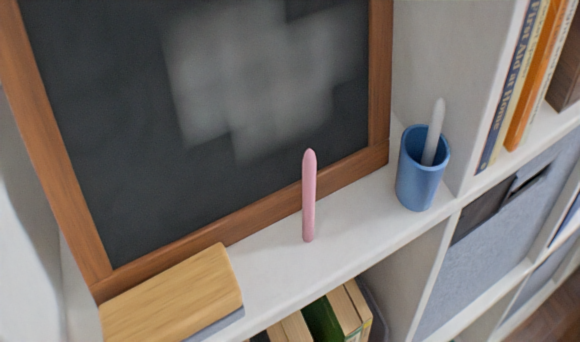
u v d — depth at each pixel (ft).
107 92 0.768
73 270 1.024
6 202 0.760
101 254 0.890
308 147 1.057
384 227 1.094
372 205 1.136
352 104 1.065
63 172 0.774
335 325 1.510
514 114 1.176
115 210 0.878
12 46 0.638
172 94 0.834
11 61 0.646
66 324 0.937
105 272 0.914
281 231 1.094
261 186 1.039
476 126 0.983
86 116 0.766
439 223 1.241
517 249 2.091
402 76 1.234
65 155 0.765
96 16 0.702
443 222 1.219
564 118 1.328
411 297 1.530
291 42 0.911
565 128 1.313
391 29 1.006
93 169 0.816
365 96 1.074
